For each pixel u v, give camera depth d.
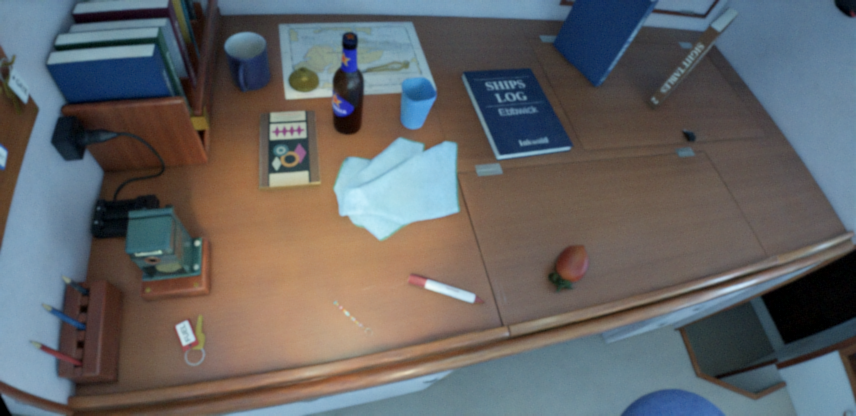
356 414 1.303
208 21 0.763
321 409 1.169
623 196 0.914
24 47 0.466
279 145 0.787
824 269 1.915
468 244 0.772
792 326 2.077
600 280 0.786
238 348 0.598
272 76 0.899
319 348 0.623
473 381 1.433
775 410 1.567
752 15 1.250
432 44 1.066
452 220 0.793
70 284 0.497
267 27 0.981
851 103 0.989
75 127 0.558
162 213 0.547
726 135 1.122
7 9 0.415
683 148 1.046
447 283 0.722
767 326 2.225
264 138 0.790
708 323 2.198
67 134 0.542
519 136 0.922
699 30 1.432
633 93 1.129
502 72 1.030
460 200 0.821
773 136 1.178
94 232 0.615
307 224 0.729
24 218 0.457
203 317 0.610
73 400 0.486
